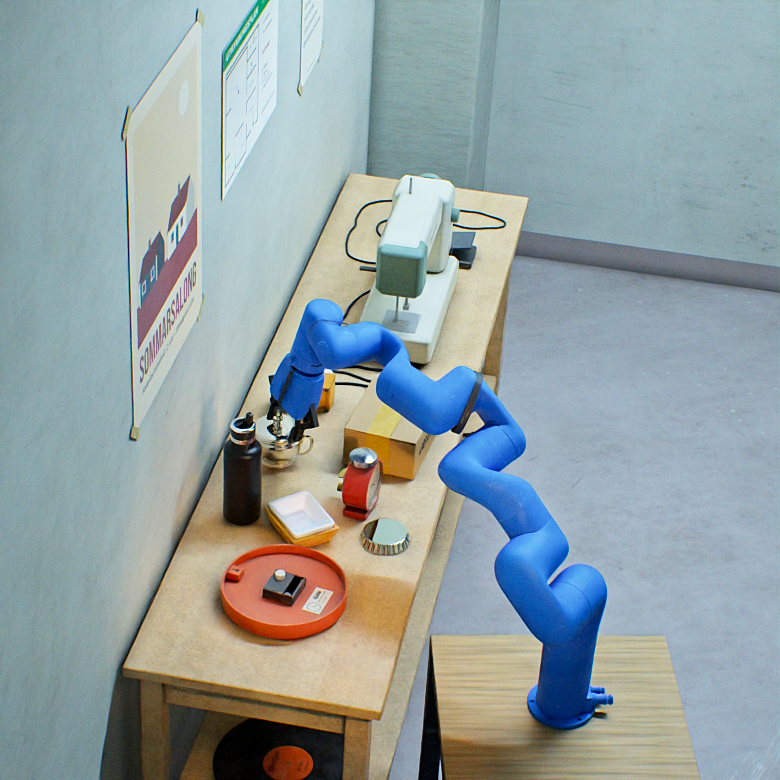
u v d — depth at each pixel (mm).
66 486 2939
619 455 5373
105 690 3352
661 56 5793
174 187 3293
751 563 5011
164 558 3636
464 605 4814
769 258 6087
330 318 3663
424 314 4263
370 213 4779
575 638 3500
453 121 5150
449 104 5125
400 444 3848
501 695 3655
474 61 5045
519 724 3594
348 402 4101
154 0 3013
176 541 3712
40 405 2753
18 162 2509
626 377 5697
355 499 3733
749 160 5920
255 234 3998
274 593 3529
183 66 3233
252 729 3986
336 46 4572
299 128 4284
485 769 3494
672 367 5754
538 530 3435
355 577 3629
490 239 4704
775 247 6062
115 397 3134
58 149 2661
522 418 5496
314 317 3660
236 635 3479
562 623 3387
